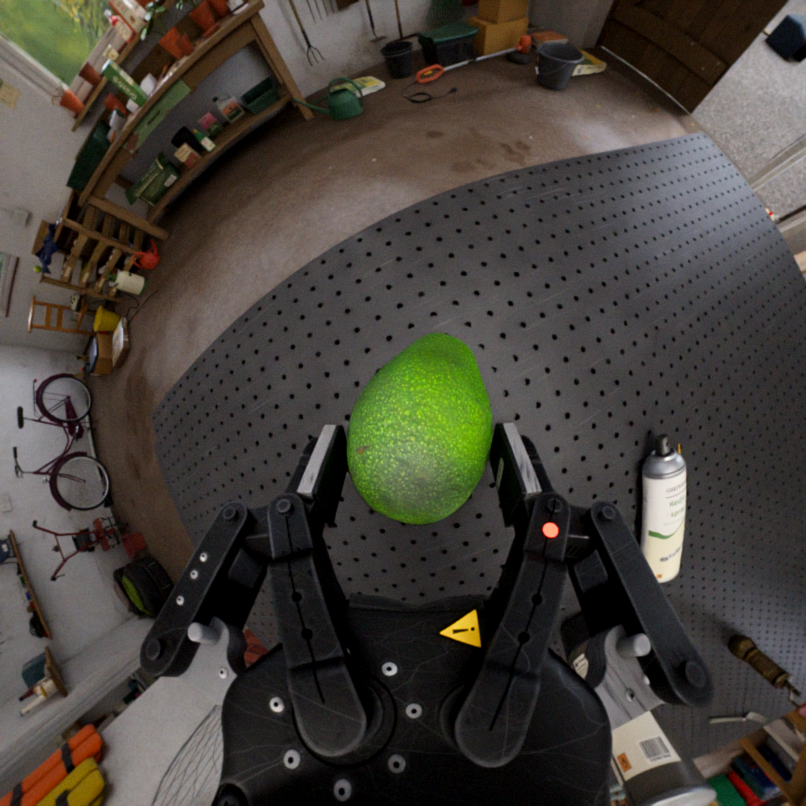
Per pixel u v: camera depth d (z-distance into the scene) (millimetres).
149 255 1365
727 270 157
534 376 231
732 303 158
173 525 1448
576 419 223
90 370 1518
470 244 240
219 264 1296
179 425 324
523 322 233
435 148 1025
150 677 976
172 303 1403
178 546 1454
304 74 998
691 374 185
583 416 221
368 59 1023
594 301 215
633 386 207
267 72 865
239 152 1334
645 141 716
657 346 198
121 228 1225
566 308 223
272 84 888
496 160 963
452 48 805
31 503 965
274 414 284
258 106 940
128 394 1569
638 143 732
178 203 1489
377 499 87
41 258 722
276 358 286
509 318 235
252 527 67
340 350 267
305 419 276
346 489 268
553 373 228
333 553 273
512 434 92
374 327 260
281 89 972
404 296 254
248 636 1034
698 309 177
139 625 1205
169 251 1458
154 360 1447
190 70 487
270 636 306
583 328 219
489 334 239
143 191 1034
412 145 1049
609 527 52
